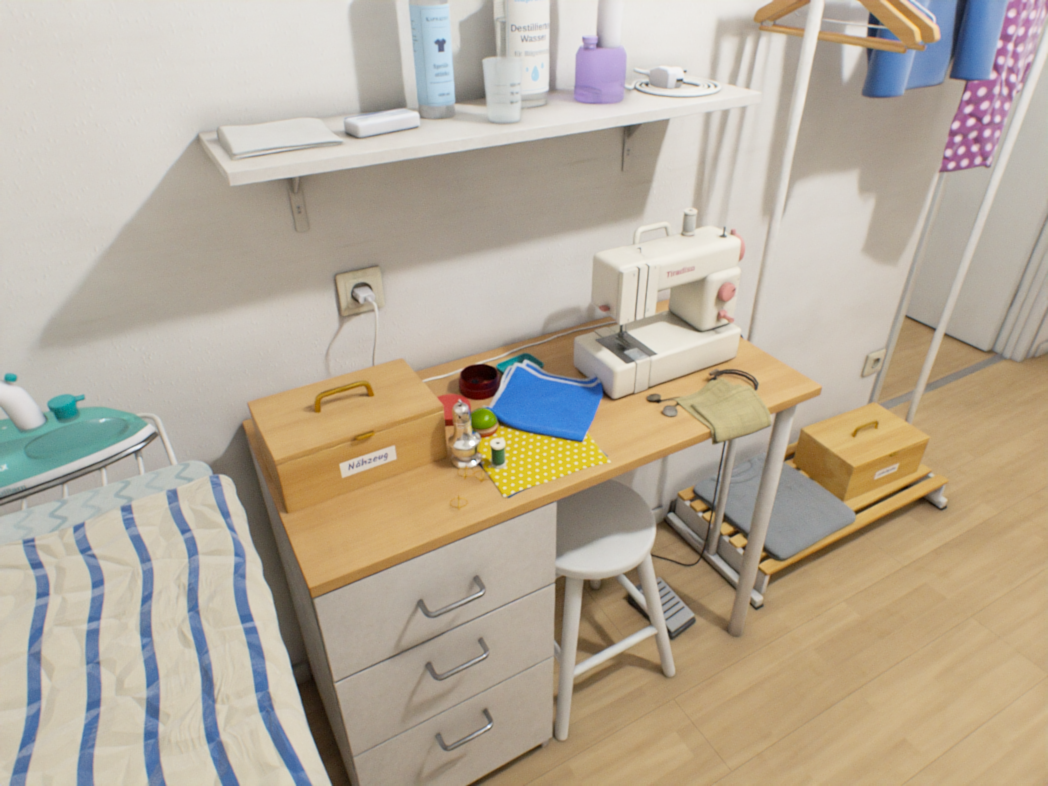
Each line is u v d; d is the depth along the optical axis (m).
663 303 1.691
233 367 1.253
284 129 1.030
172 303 1.151
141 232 1.080
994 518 2.155
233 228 1.142
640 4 1.308
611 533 1.487
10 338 1.063
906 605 1.888
